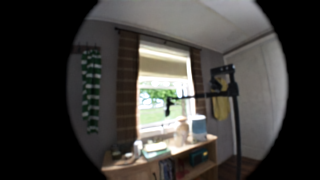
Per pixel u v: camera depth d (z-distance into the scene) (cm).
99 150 87.0
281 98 129.7
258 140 154.0
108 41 108.7
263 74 153.6
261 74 156.6
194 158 110.4
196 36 165.9
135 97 106.9
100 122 93.0
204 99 158.1
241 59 188.7
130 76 108.7
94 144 86.0
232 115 200.6
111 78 105.2
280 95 131.3
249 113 173.2
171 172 88.9
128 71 108.4
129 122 99.3
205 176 125.0
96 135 88.8
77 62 89.0
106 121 96.1
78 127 80.9
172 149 94.3
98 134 89.7
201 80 161.6
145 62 130.9
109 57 107.1
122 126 95.4
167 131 116.4
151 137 116.7
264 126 148.4
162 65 143.0
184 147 97.0
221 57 219.2
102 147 89.4
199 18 126.9
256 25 135.7
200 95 98.3
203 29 149.1
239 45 190.1
